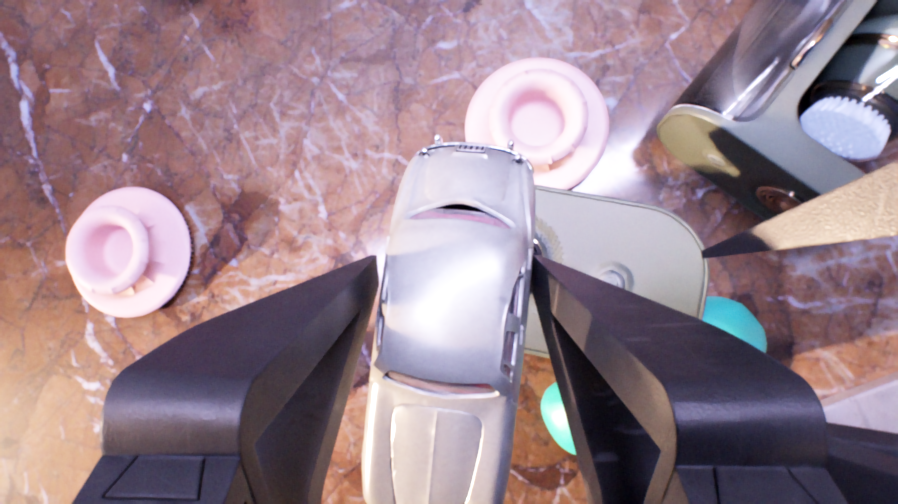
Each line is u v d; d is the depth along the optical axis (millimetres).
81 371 425
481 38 403
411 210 140
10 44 453
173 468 71
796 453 69
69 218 435
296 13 423
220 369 77
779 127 298
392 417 134
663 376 74
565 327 116
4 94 451
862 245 361
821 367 359
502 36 401
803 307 363
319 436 108
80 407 423
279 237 412
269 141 418
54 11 450
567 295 113
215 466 71
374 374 135
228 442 71
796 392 70
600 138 375
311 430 109
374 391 136
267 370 79
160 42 436
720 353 80
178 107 430
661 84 384
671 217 244
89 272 393
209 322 94
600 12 393
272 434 109
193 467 71
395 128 406
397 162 405
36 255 437
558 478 375
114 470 71
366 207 405
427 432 131
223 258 417
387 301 129
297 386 91
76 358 426
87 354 425
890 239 359
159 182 428
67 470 421
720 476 69
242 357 81
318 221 409
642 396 79
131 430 72
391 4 414
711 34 382
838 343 359
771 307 365
